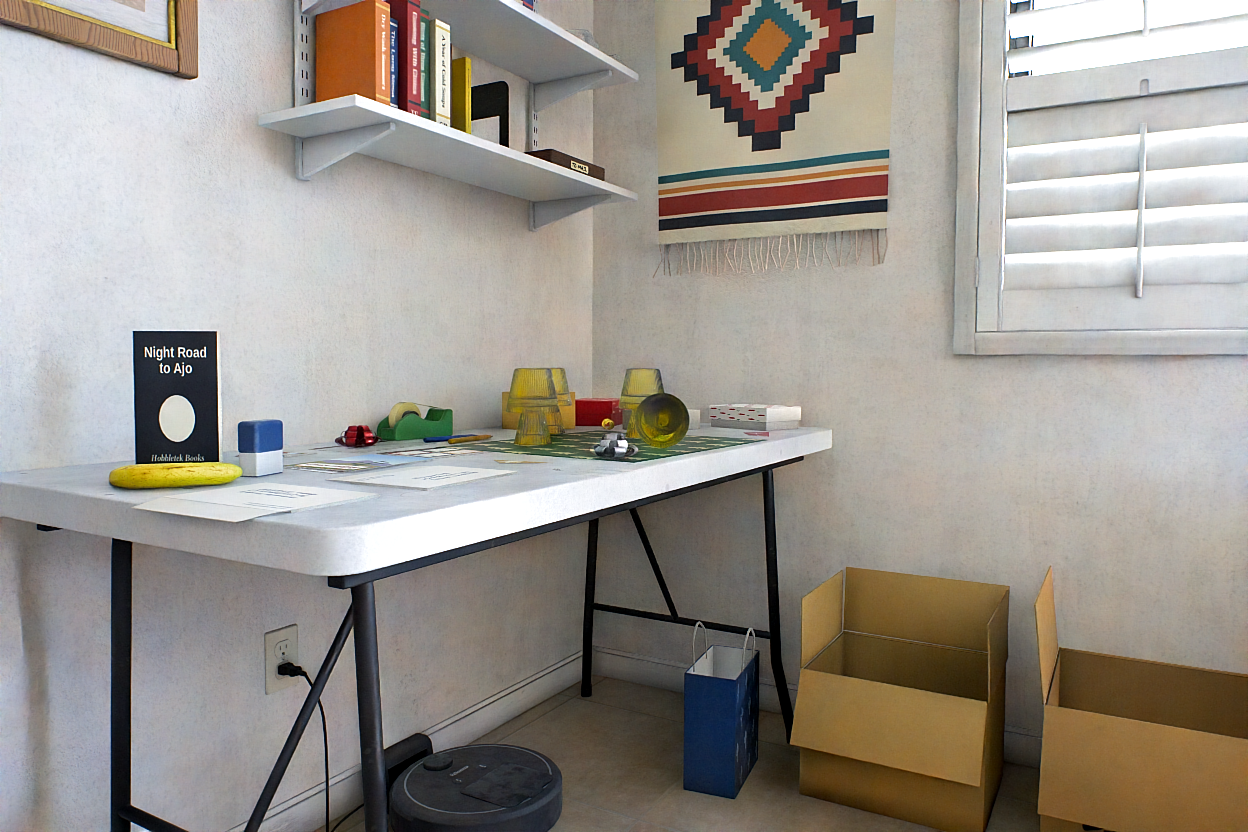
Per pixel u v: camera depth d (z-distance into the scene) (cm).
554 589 232.6
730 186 220.3
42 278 120.7
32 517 102.4
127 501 92.3
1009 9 199.5
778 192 215.0
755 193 217.6
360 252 170.8
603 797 177.5
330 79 154.2
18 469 118.7
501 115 179.6
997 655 169.7
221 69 143.5
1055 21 181.6
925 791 166.1
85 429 126.4
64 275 123.2
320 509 87.3
